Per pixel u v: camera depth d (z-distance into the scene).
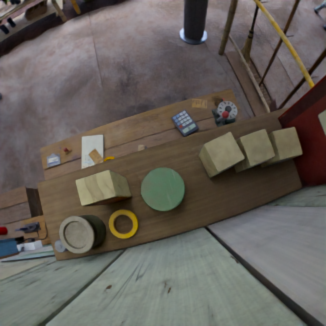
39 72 2.406
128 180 0.549
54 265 0.461
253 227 0.337
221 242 0.358
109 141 1.377
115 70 2.318
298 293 0.104
